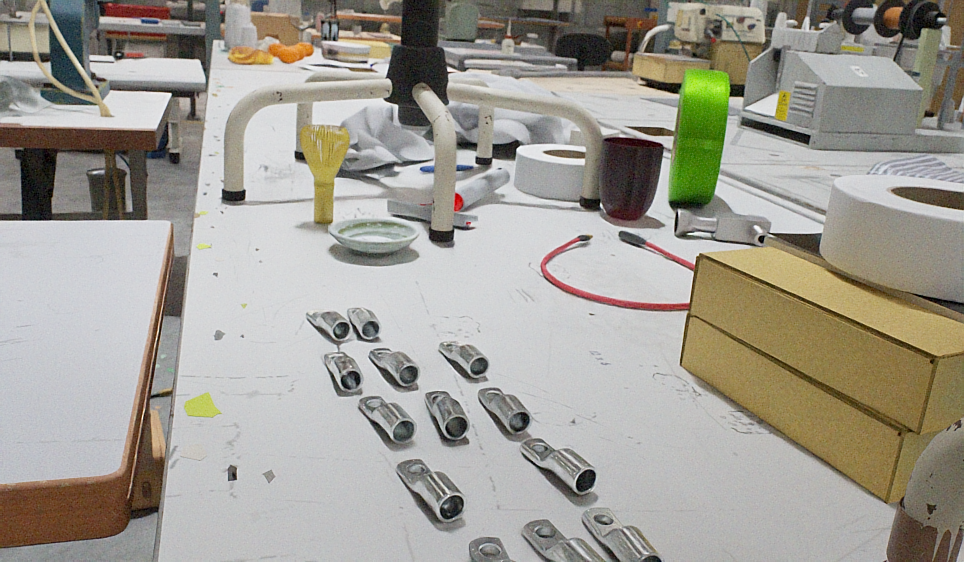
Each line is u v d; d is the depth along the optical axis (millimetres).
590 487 495
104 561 1584
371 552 430
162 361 2411
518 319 756
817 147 1778
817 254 641
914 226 558
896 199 594
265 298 760
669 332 752
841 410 537
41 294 731
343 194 1156
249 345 661
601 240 1027
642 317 784
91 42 6193
